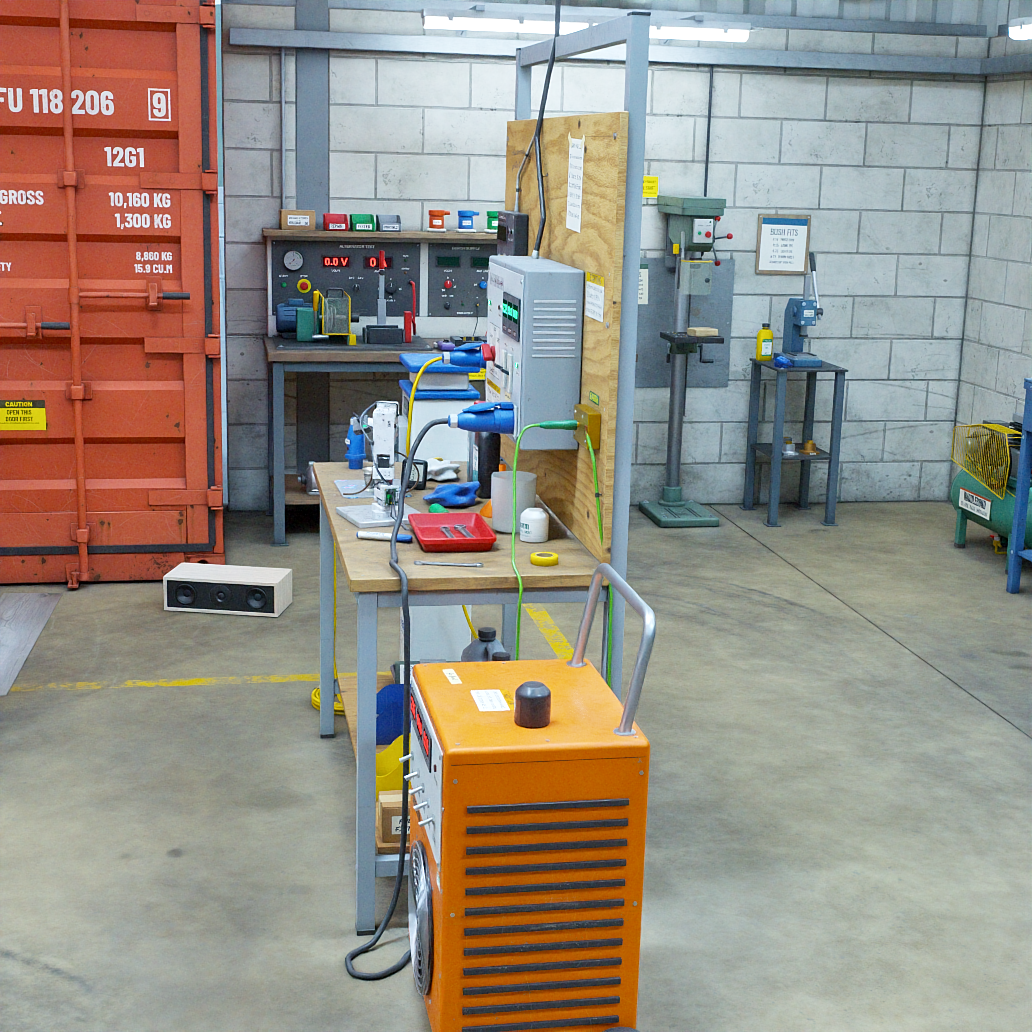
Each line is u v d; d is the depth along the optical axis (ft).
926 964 11.679
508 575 11.427
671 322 26.191
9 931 11.786
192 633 19.113
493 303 13.144
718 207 24.343
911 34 25.898
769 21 25.527
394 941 11.798
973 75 26.239
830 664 18.613
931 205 26.609
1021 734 16.485
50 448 20.708
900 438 27.454
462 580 11.363
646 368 26.288
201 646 18.626
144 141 20.075
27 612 19.746
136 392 20.653
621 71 25.132
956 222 26.760
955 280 26.992
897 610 20.951
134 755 15.247
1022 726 16.722
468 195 25.126
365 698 11.459
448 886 9.404
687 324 25.634
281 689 17.223
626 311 11.180
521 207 14.327
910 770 15.418
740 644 19.286
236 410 25.184
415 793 10.559
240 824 13.761
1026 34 21.489
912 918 12.387
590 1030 9.802
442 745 9.335
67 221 19.787
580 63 24.981
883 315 26.888
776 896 12.693
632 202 11.014
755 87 25.594
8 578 20.873
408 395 15.832
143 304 20.420
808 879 13.010
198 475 21.035
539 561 11.698
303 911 12.223
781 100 25.723
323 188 24.670
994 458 23.027
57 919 11.988
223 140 24.236
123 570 21.136
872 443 27.377
